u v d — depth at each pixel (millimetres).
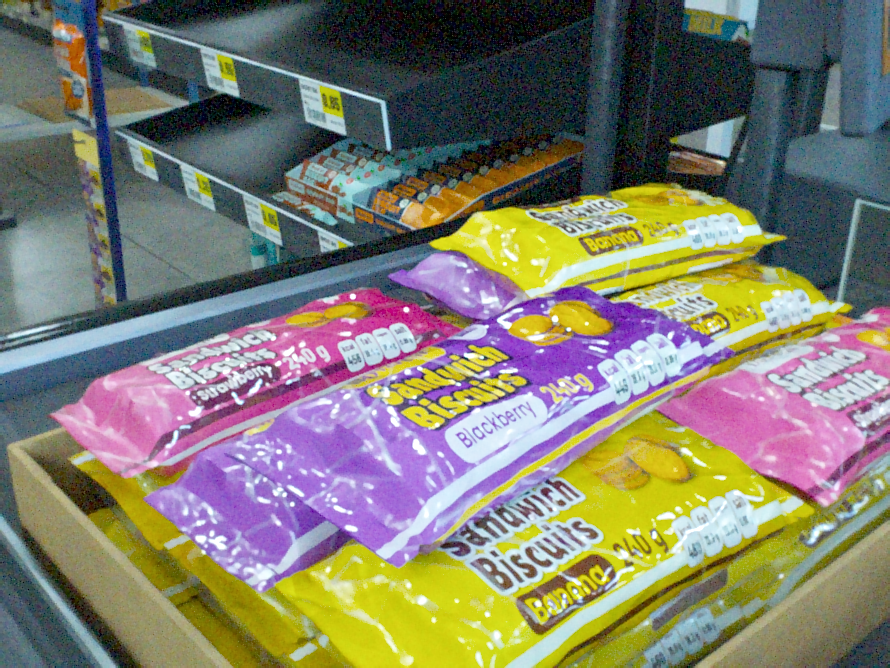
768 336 574
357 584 349
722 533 390
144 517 458
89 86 1372
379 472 343
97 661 423
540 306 443
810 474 447
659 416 445
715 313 550
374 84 1087
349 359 512
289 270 822
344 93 979
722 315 550
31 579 471
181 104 4353
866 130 692
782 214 935
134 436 462
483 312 579
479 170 1157
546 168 1132
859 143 1007
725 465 417
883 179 896
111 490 470
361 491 347
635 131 1142
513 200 1084
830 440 445
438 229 912
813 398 475
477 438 355
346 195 1163
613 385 398
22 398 672
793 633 419
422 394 375
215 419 469
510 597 333
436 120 983
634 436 424
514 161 1175
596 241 548
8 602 493
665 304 555
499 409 369
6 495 572
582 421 389
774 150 850
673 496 392
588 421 392
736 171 961
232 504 407
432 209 1076
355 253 859
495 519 364
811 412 463
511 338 419
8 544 493
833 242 903
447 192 1107
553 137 1218
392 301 562
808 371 496
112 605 447
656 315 440
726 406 478
